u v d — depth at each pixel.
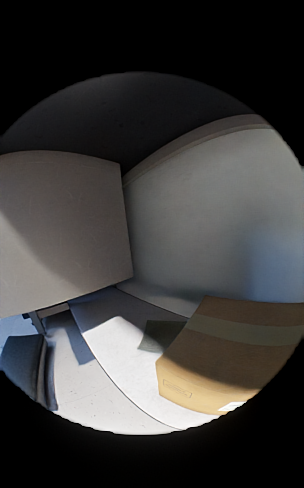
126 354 0.264
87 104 0.124
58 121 0.144
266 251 0.248
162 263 0.578
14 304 0.199
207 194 0.359
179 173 0.416
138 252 0.702
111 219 0.415
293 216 0.157
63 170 0.286
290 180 0.127
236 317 0.162
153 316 0.432
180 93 0.105
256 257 0.275
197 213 0.404
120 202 0.440
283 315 0.102
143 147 0.343
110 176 0.405
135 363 0.231
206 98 0.100
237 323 0.147
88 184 0.349
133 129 0.250
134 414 0.145
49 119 0.121
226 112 0.126
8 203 0.187
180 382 0.091
